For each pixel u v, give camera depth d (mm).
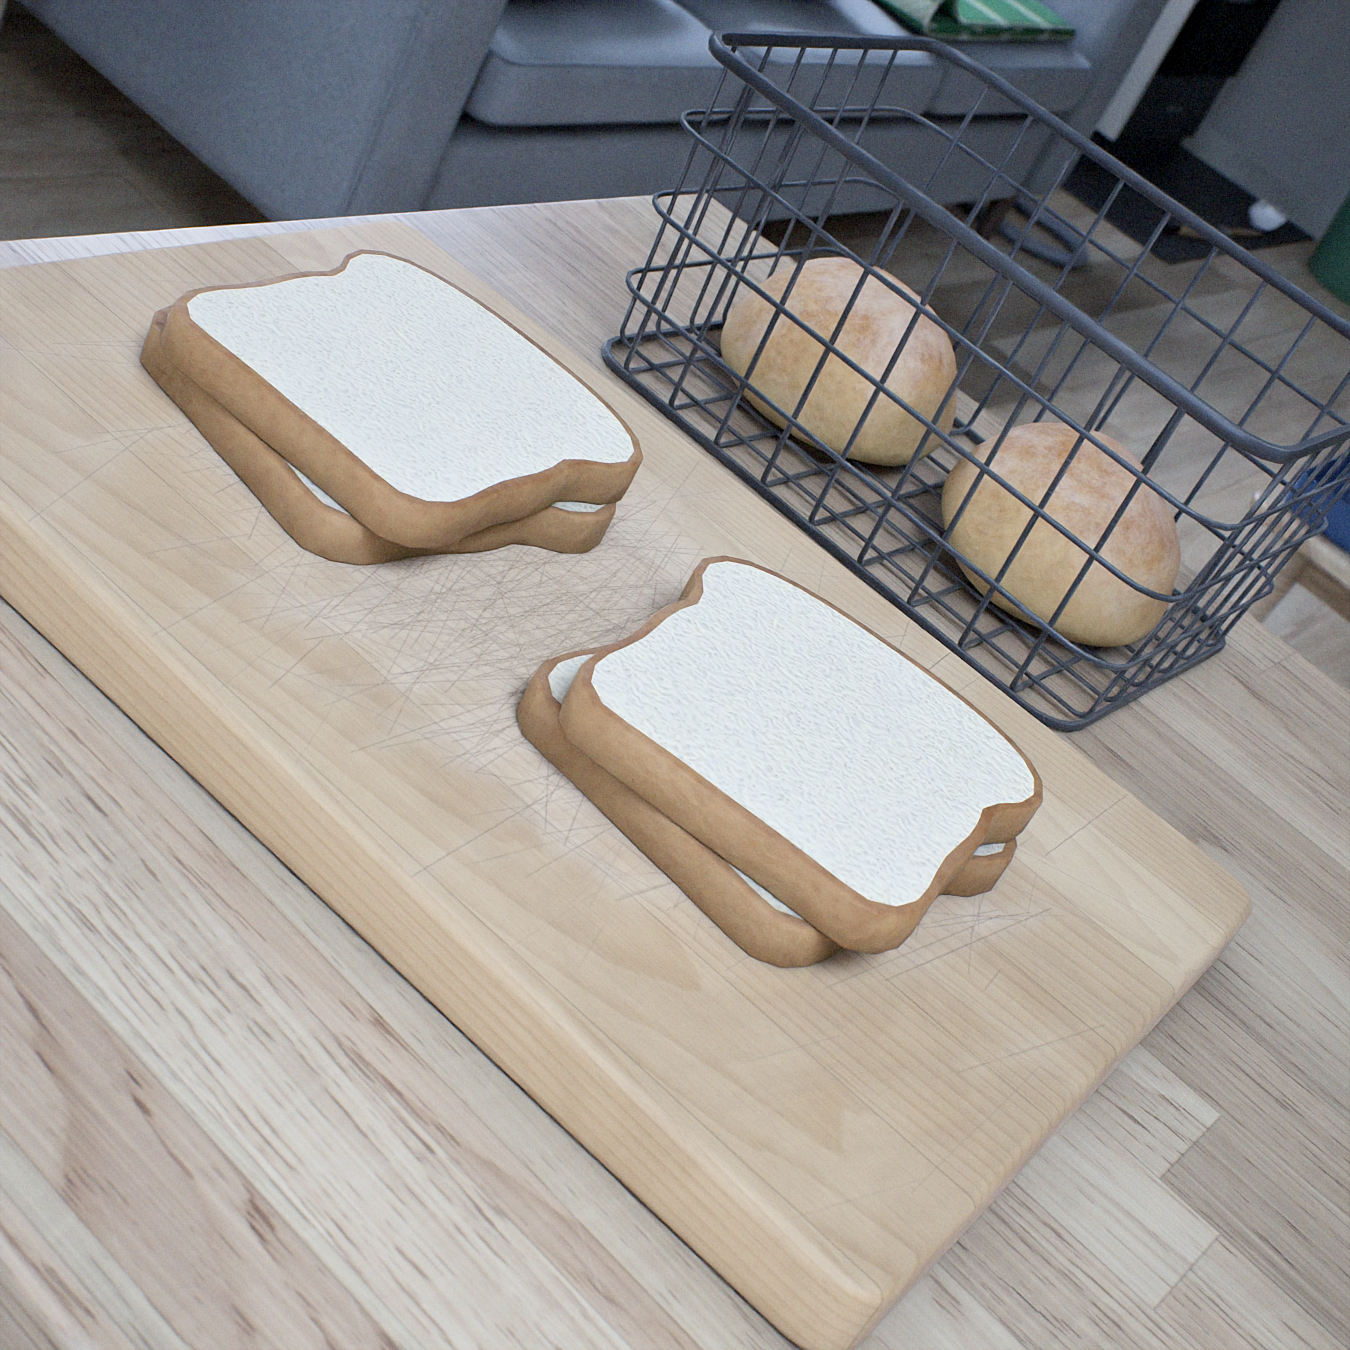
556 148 2725
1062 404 3643
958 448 694
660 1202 454
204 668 499
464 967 468
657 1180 453
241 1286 398
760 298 790
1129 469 659
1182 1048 594
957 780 555
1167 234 4723
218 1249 402
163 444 565
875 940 499
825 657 575
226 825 495
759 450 764
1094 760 702
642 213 906
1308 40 5237
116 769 493
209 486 559
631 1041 463
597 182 2847
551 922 482
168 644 500
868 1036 500
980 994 533
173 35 2551
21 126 2773
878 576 738
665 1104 452
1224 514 3570
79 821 475
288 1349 391
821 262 794
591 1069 456
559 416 617
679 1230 453
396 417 575
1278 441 3985
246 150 2515
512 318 718
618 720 508
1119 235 4593
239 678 502
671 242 895
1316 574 2470
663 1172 452
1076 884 593
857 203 3471
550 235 845
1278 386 4251
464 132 2588
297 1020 456
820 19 3166
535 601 585
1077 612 736
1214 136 5407
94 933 450
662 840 512
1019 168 3874
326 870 484
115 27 2601
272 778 486
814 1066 483
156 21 2562
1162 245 4653
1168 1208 536
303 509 552
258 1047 446
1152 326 4196
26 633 517
